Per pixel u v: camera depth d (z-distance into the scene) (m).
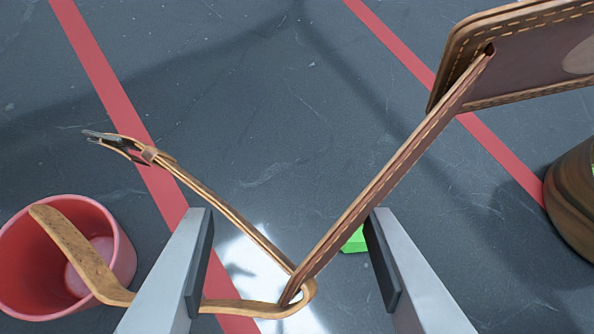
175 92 0.479
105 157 0.424
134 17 0.532
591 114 0.552
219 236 0.398
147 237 0.388
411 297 0.080
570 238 0.423
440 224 0.436
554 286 0.417
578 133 0.531
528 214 0.458
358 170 0.457
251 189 0.428
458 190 0.461
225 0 0.572
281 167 0.446
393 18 0.600
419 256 0.091
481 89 0.105
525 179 0.482
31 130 0.429
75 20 0.515
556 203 0.432
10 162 0.408
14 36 0.490
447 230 0.434
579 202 0.399
